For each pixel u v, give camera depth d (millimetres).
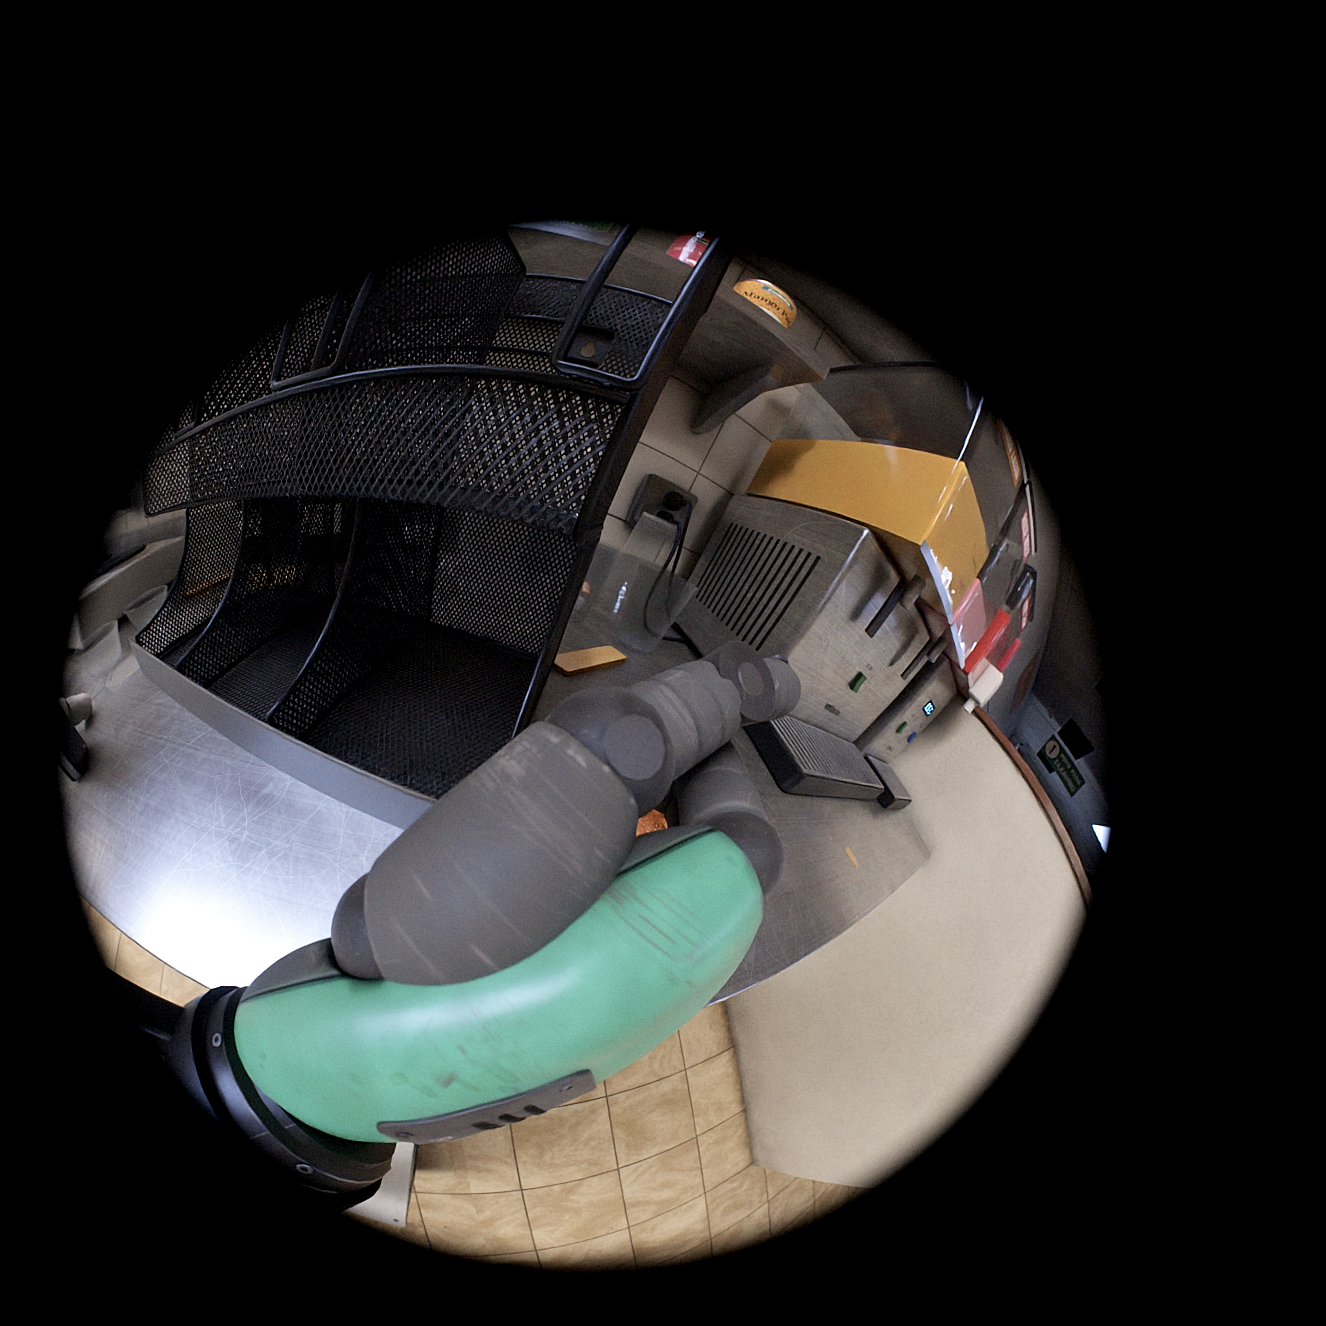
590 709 53
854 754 405
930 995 249
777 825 245
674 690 62
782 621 292
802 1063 452
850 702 362
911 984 310
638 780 51
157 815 56
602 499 105
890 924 434
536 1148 350
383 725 169
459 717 198
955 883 308
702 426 291
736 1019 757
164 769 70
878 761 474
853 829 301
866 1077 259
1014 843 191
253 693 136
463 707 207
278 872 89
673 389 263
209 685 113
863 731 430
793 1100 388
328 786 118
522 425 56
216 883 66
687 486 404
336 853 111
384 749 158
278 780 116
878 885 241
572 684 278
